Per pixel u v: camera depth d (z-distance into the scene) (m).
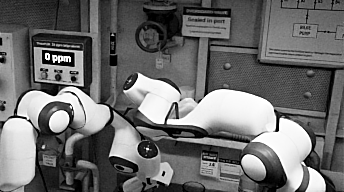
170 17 2.083
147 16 2.224
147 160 1.627
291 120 1.211
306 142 1.175
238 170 2.002
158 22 1.993
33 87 2.538
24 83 1.958
